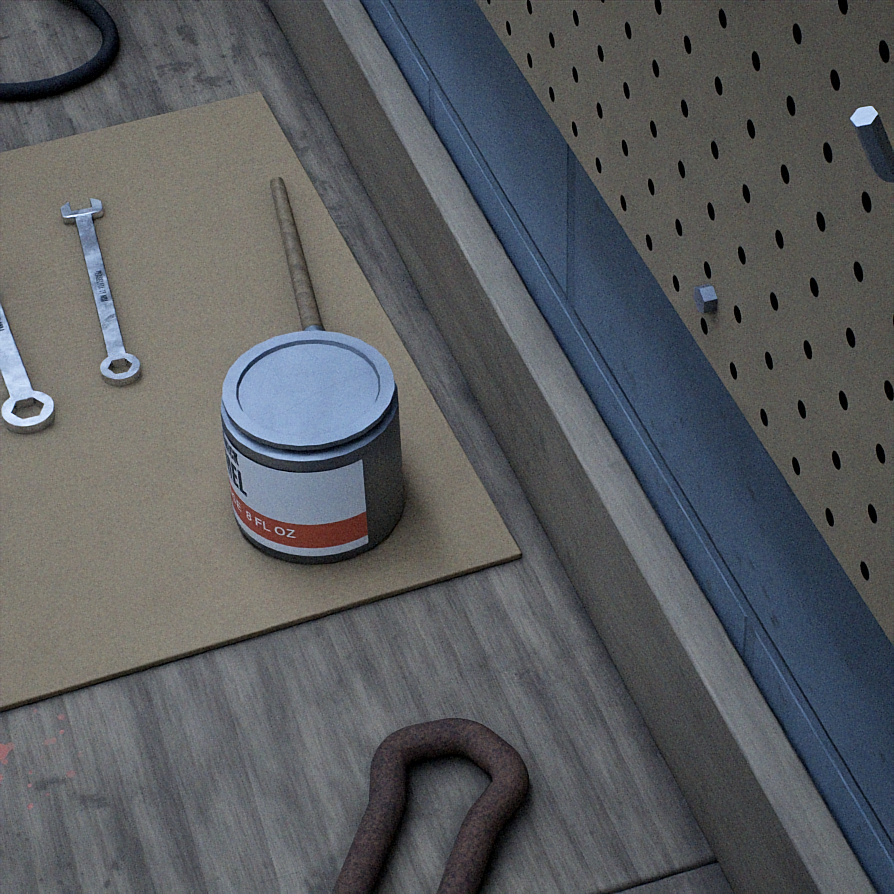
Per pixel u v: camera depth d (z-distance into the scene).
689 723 0.974
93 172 1.349
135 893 0.983
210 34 1.458
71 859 0.997
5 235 1.309
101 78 1.426
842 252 0.688
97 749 1.041
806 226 0.709
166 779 1.027
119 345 1.229
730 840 0.959
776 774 0.905
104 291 1.262
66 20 1.475
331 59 1.335
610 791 1.015
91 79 1.426
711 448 0.929
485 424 1.189
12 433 1.188
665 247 0.840
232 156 1.357
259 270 1.279
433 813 1.009
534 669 1.067
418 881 0.983
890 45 0.623
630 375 1.009
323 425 1.073
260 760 1.033
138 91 1.415
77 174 1.348
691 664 0.951
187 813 1.013
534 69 0.941
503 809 0.991
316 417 1.077
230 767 1.031
